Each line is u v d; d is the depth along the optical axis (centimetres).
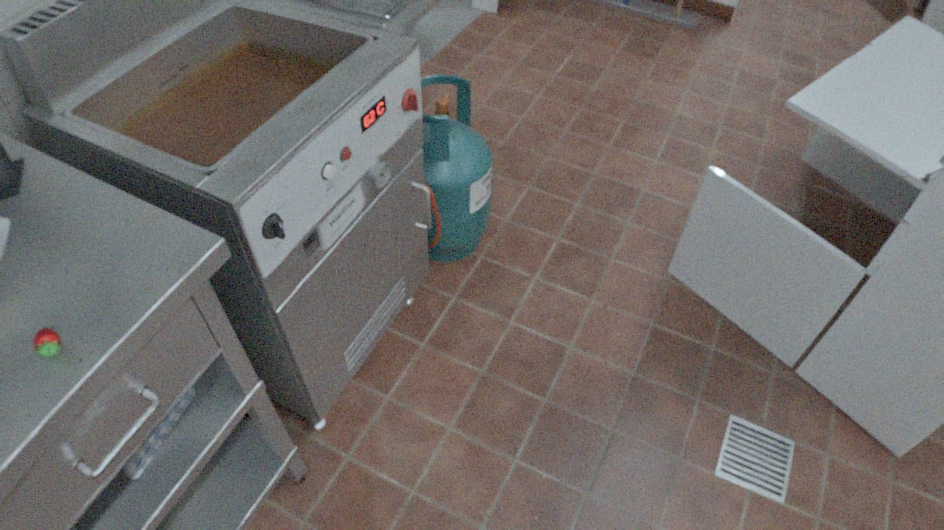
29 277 77.8
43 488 67.7
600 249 203.6
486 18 313.2
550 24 310.1
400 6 130.6
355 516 144.1
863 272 137.0
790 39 311.6
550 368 172.7
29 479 65.2
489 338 179.3
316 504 145.8
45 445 64.8
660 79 276.5
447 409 163.8
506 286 192.5
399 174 135.7
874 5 355.8
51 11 99.5
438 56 285.8
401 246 151.5
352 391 167.0
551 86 269.6
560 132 246.6
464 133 172.4
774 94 272.2
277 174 95.0
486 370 172.1
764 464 153.1
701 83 275.6
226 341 93.9
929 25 264.0
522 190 222.6
